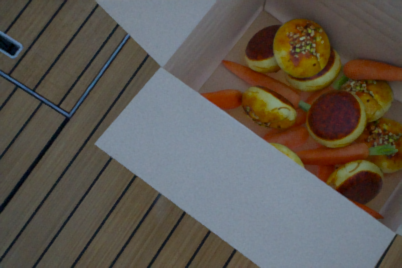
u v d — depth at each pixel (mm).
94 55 1418
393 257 1323
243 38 1422
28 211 1337
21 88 1402
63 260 1315
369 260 991
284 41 1282
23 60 1413
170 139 1028
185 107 1045
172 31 1066
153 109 1041
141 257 1318
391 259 1322
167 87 1053
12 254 1317
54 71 1408
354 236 1000
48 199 1343
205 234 1329
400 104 1391
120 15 1024
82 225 1331
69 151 1366
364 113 1271
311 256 987
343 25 1281
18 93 1394
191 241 1326
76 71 1409
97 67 1412
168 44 1066
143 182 1353
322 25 1332
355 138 1270
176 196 1002
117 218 1335
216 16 1153
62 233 1327
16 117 1382
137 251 1320
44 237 1325
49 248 1320
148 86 1052
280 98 1277
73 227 1330
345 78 1386
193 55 1181
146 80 1403
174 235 1328
